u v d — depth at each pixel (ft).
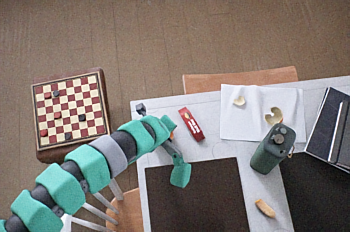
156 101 4.306
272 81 5.018
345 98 4.206
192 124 4.142
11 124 6.793
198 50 7.365
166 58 7.296
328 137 4.037
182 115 4.182
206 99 4.321
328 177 4.010
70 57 7.285
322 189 3.965
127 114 6.884
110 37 7.449
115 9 7.683
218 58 7.308
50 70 7.183
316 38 7.498
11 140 6.687
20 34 7.462
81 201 2.640
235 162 4.061
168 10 7.685
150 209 3.879
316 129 4.069
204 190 3.953
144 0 7.768
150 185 3.965
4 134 6.725
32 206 2.445
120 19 7.598
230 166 4.045
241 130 4.194
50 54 7.305
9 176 6.459
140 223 4.787
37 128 5.449
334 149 3.896
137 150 2.923
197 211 3.877
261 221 3.852
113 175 2.785
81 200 2.637
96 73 5.769
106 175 2.729
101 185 2.742
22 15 7.623
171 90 7.061
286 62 7.296
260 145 3.727
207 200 3.917
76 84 5.701
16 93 7.010
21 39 7.422
